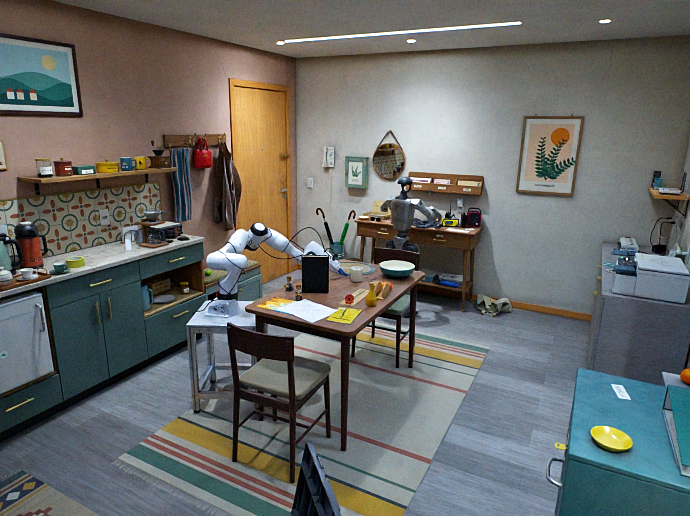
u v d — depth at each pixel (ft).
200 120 13.858
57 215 10.484
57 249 10.588
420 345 12.972
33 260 9.492
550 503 7.588
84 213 11.039
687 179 12.094
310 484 5.408
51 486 7.774
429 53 15.303
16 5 9.242
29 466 8.215
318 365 8.694
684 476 3.407
